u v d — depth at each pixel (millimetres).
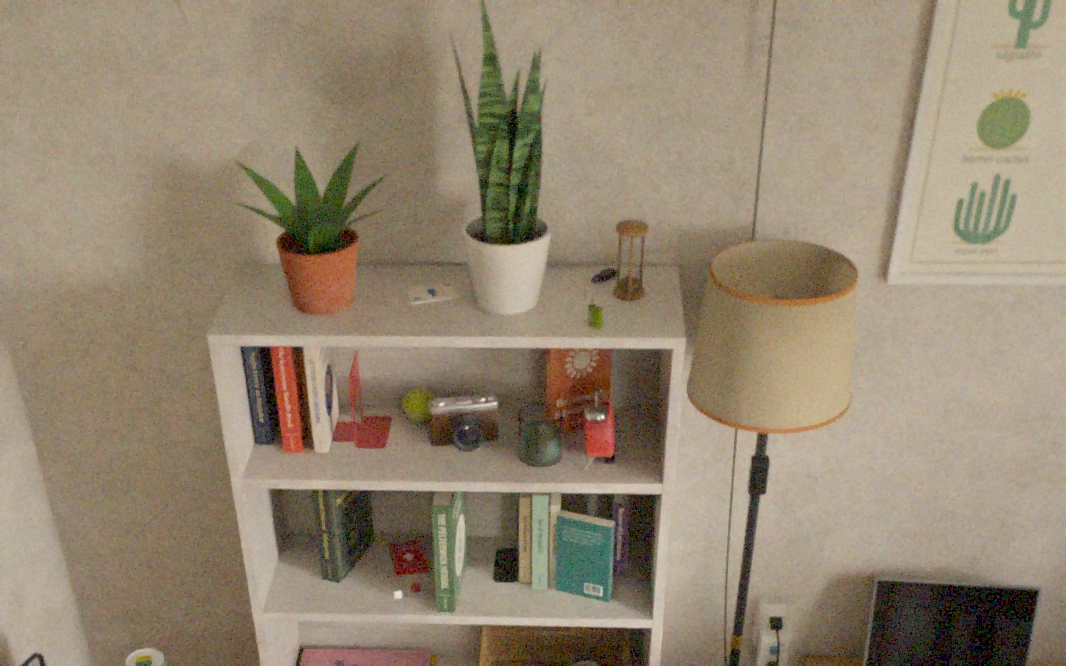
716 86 2315
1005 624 2848
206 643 3181
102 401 2785
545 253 2335
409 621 2728
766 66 2290
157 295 2628
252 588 2700
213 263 2578
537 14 2261
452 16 2272
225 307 2429
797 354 2276
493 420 2588
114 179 2487
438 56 2314
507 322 2356
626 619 2691
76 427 2829
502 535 2914
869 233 2460
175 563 3038
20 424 2788
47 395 2785
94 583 3089
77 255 2586
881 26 2239
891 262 2470
